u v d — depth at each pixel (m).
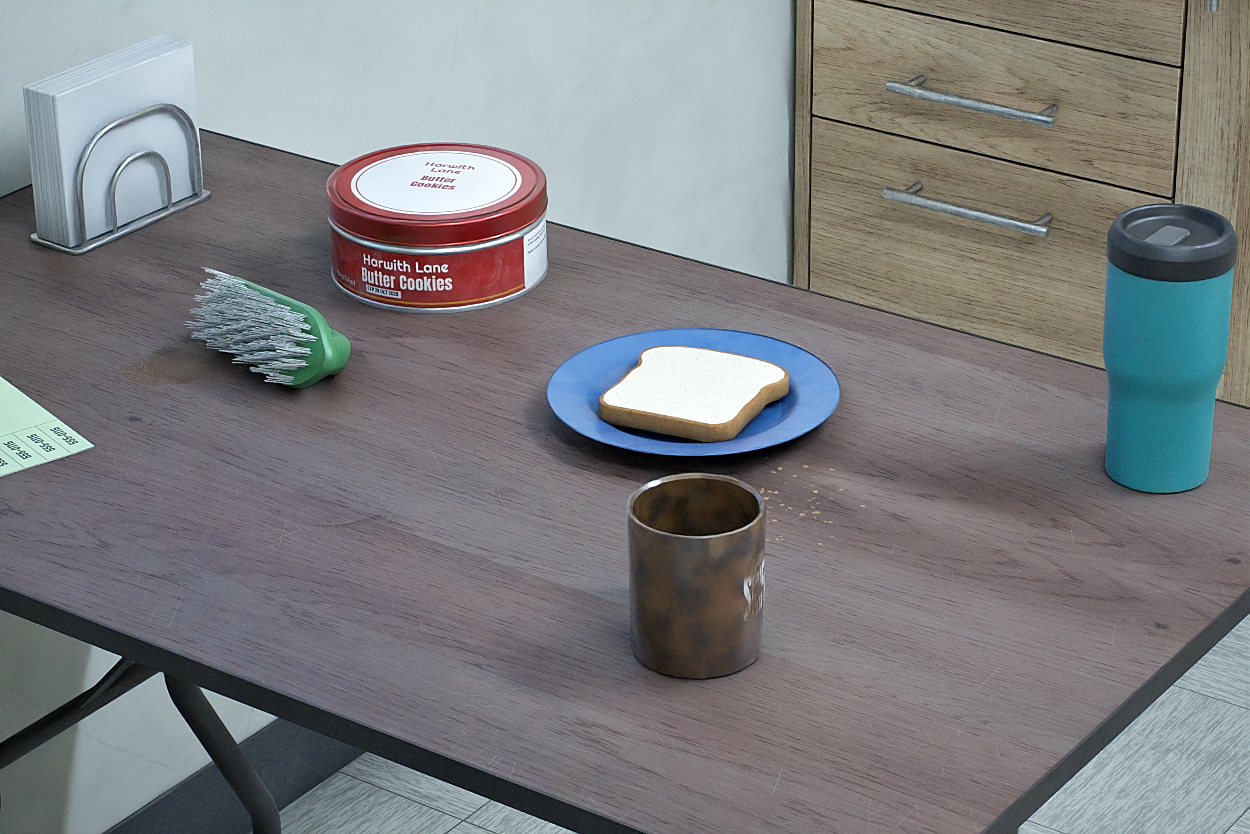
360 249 2.373
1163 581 1.997
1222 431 2.182
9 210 2.562
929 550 2.036
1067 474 2.128
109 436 2.197
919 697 1.876
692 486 1.925
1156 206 2.082
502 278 2.380
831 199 3.605
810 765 1.812
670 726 1.851
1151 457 2.089
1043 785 1.797
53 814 2.860
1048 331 3.499
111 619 1.971
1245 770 3.174
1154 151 3.338
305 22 2.874
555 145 3.241
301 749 3.133
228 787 3.052
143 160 2.520
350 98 2.953
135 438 2.194
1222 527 2.059
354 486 2.126
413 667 1.915
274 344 2.248
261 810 2.772
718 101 3.473
